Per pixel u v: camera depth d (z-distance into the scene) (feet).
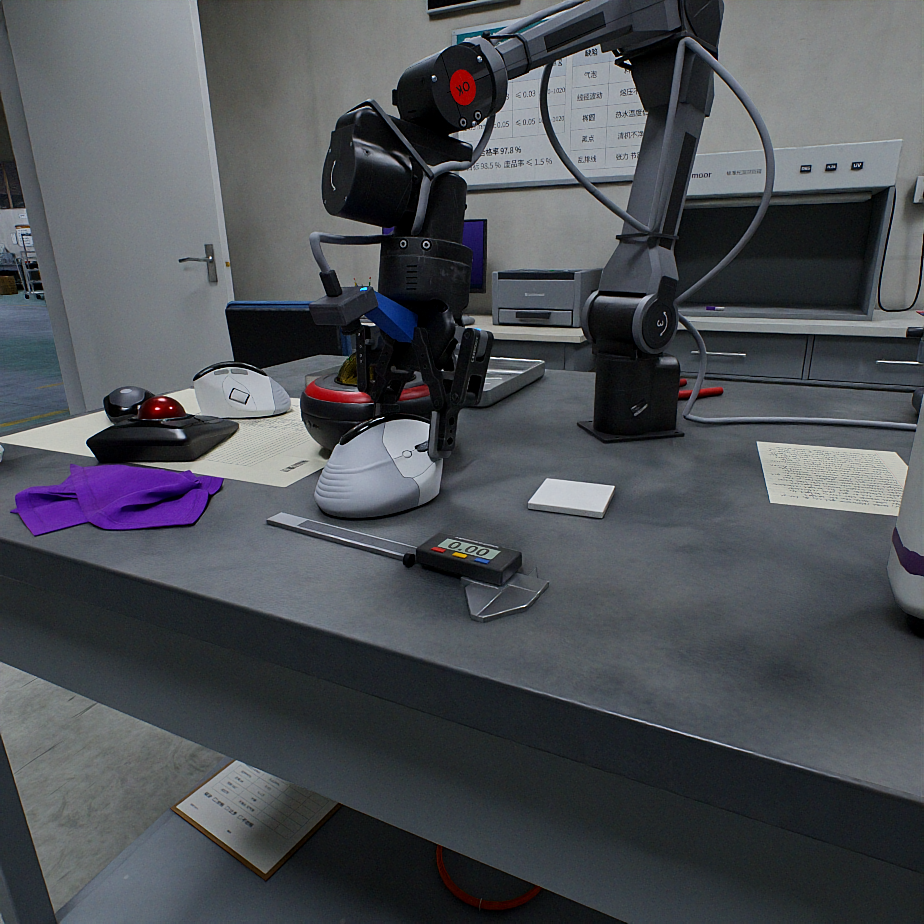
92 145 8.909
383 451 1.678
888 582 1.298
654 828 1.162
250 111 10.974
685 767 0.922
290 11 10.132
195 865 3.002
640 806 1.161
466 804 1.354
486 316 9.818
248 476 1.974
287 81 10.508
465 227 9.394
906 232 7.594
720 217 8.197
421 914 2.763
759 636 1.128
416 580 1.340
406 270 1.611
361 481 1.630
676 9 1.852
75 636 1.847
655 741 0.931
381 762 1.432
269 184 11.235
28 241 66.064
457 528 1.584
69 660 1.902
